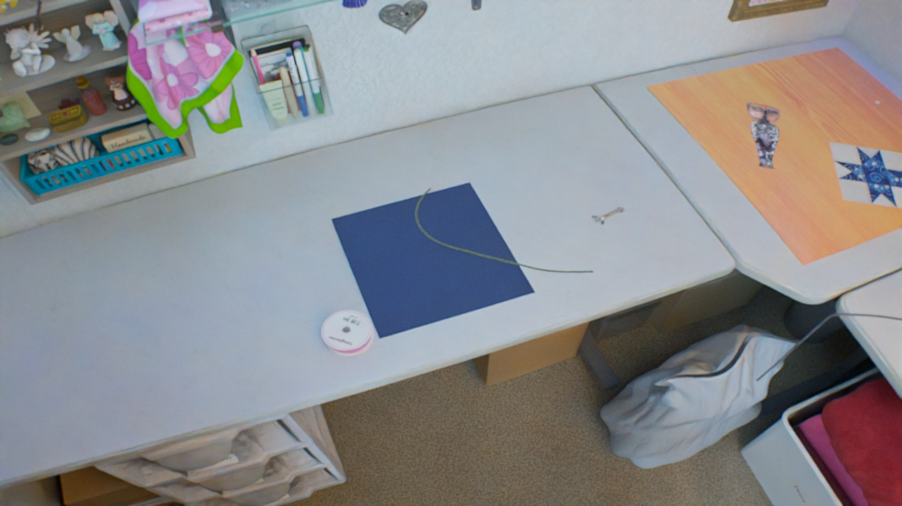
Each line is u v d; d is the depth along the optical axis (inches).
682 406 48.24
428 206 43.52
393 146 47.13
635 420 53.34
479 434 62.48
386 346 37.48
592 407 63.85
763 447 55.38
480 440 62.10
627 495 58.25
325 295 39.63
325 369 36.64
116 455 33.66
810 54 53.65
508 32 43.87
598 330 69.11
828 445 48.15
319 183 45.13
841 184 44.18
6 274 40.96
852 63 53.00
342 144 47.38
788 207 42.99
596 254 41.05
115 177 38.63
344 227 42.60
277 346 37.56
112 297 39.75
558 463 60.45
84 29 32.45
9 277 40.81
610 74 51.16
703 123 48.08
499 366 61.52
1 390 35.71
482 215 42.97
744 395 48.54
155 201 44.55
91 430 34.29
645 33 48.22
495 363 60.39
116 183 43.29
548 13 43.47
